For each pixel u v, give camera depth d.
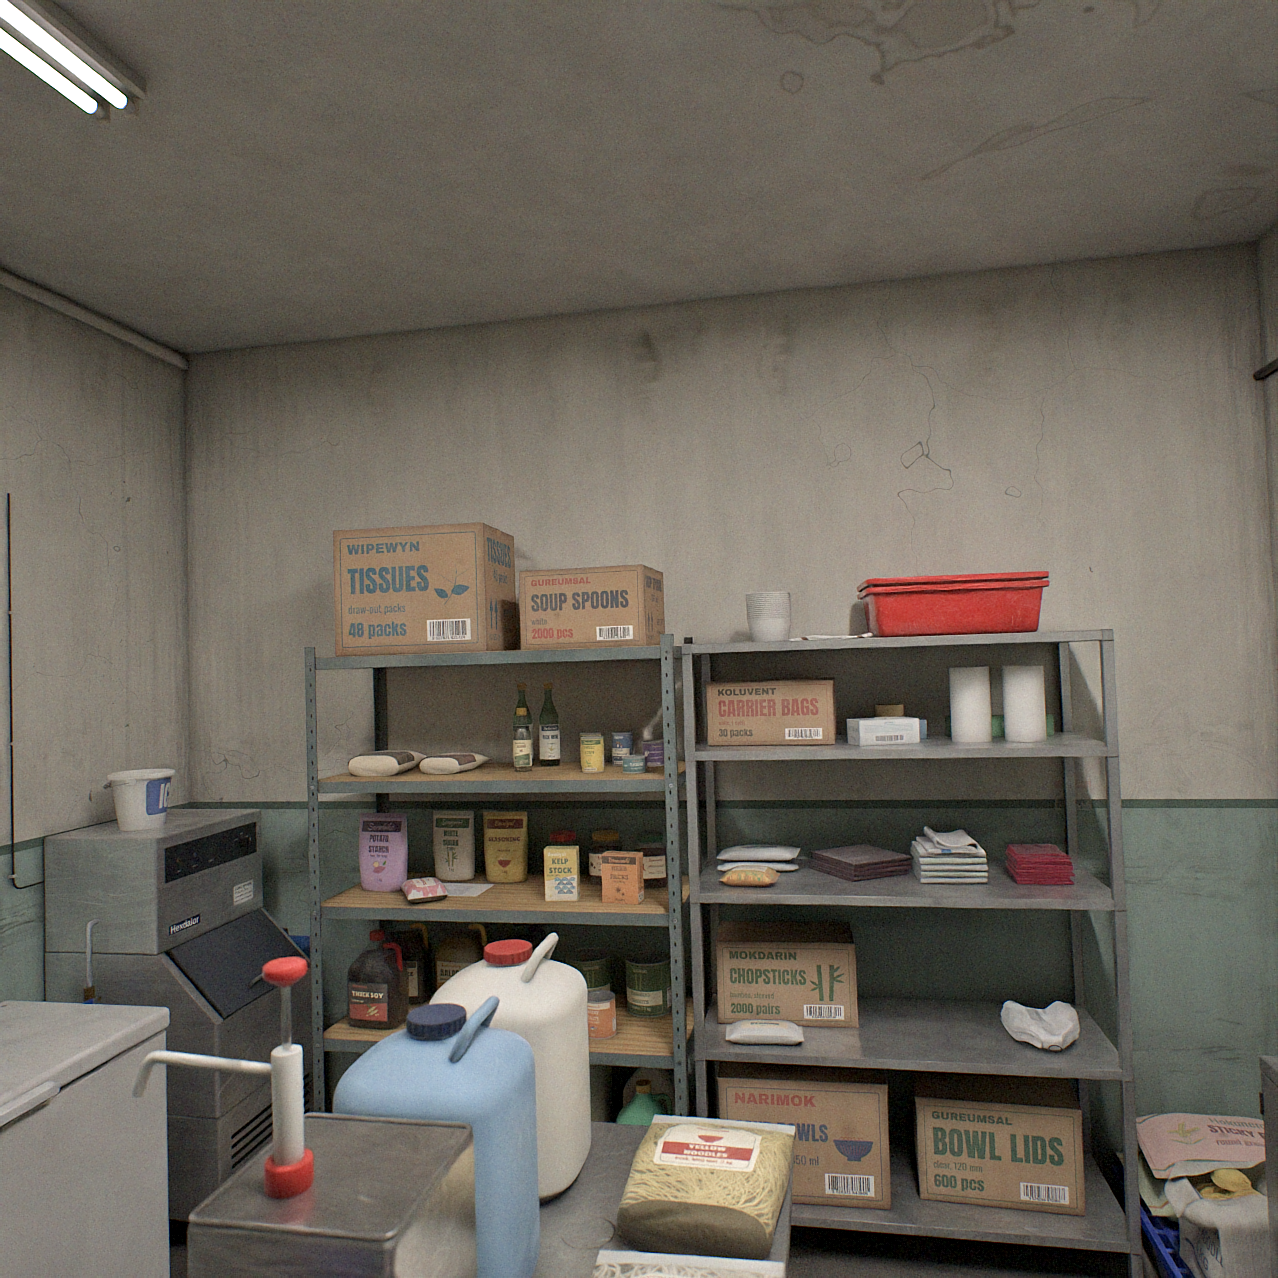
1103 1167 3.002
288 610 3.597
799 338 3.248
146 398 3.490
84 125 2.154
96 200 2.493
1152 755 3.002
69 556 3.102
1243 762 2.951
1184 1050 2.965
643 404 3.348
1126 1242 2.526
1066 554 3.066
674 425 3.325
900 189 2.570
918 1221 2.648
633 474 3.349
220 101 2.080
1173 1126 2.817
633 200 2.585
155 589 3.500
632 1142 1.792
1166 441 3.016
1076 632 2.585
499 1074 1.332
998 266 3.106
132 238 2.715
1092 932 3.024
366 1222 0.967
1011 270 3.119
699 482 3.303
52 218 2.583
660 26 1.880
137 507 3.423
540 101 2.117
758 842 3.235
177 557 3.628
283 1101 1.028
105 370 3.292
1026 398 3.100
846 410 3.211
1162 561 3.010
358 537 3.074
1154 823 2.996
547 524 3.406
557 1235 1.508
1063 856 2.744
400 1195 1.015
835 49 1.968
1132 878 3.005
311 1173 1.039
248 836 3.322
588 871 3.348
